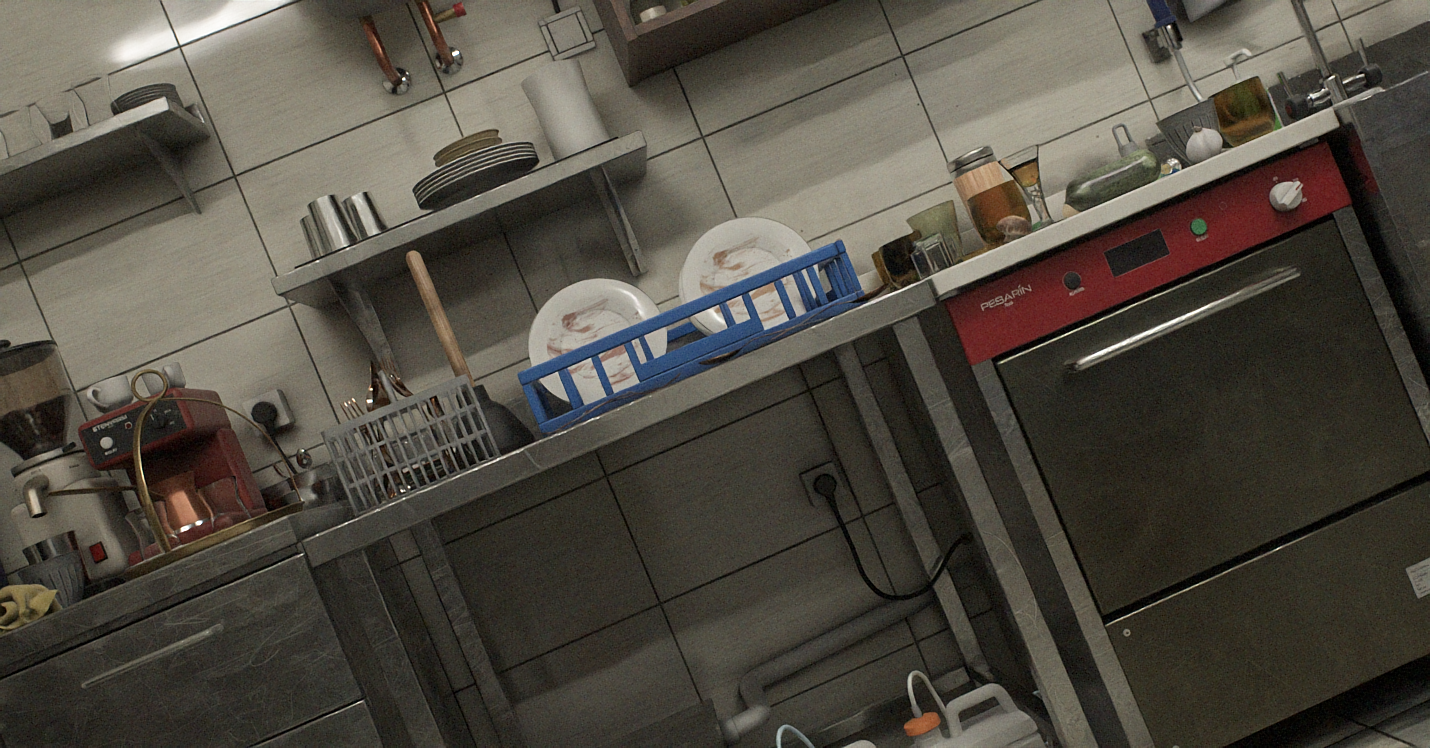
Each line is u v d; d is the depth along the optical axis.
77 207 2.494
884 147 2.595
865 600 2.570
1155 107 2.632
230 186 2.514
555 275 2.548
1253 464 1.969
